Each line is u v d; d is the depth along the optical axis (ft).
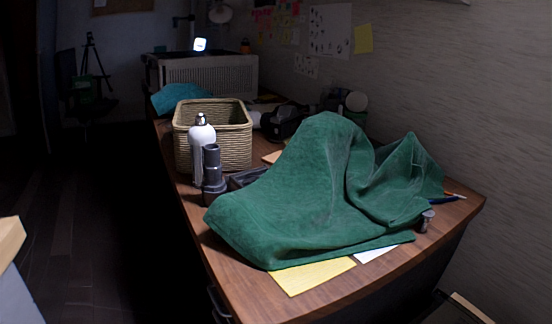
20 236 0.927
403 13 2.702
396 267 1.373
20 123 9.736
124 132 9.815
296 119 3.159
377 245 1.543
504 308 1.709
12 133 8.331
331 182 1.869
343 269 1.388
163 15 10.385
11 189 5.182
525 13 1.486
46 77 7.453
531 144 1.564
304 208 1.707
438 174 2.187
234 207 1.542
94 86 9.877
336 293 1.232
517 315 1.640
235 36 6.864
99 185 6.336
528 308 1.582
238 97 4.534
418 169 1.984
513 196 1.707
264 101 4.512
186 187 2.136
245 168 2.415
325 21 3.860
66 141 8.566
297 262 1.431
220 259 1.452
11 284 0.881
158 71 3.947
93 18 9.045
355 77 3.497
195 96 3.671
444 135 2.450
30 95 13.650
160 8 10.247
